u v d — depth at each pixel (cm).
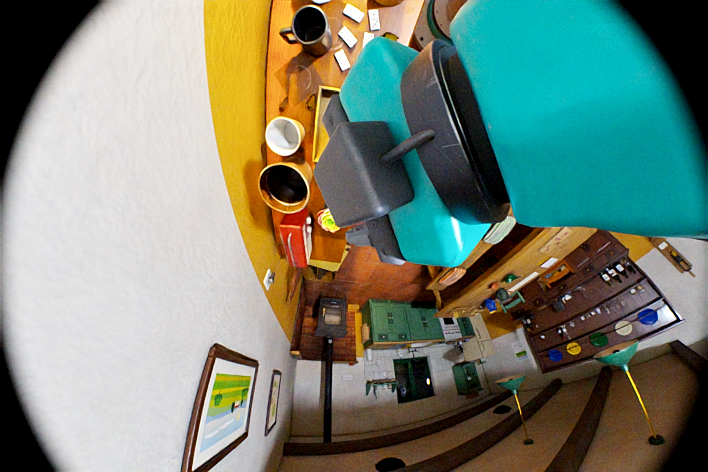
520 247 110.1
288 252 63.3
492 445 93.3
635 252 83.2
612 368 88.5
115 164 7.6
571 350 154.5
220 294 36.6
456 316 183.2
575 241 90.7
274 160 47.4
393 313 302.1
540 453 54.8
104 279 8.5
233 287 43.7
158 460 9.5
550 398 132.0
